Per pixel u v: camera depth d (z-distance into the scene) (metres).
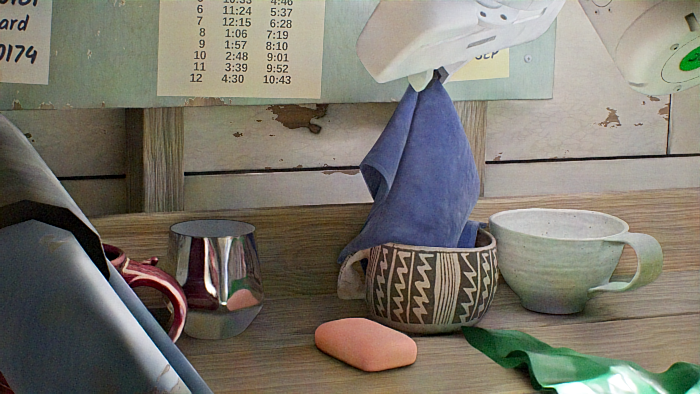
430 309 1.110
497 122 1.392
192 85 1.172
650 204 1.345
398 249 1.113
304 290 1.237
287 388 0.990
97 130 1.255
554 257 1.158
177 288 0.959
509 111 1.395
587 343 1.119
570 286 1.172
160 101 1.166
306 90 1.208
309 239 1.230
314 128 1.326
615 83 1.431
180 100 1.172
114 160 1.266
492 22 1.056
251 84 1.190
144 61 1.155
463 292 1.110
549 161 1.428
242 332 1.127
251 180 1.315
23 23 1.114
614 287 1.168
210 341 1.099
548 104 1.408
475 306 1.123
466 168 1.147
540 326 1.171
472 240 1.178
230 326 1.097
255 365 1.042
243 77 1.186
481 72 1.262
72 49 1.133
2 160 0.295
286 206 1.231
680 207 1.358
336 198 1.349
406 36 1.018
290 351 1.080
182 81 1.169
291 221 1.221
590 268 1.166
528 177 1.417
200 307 1.080
